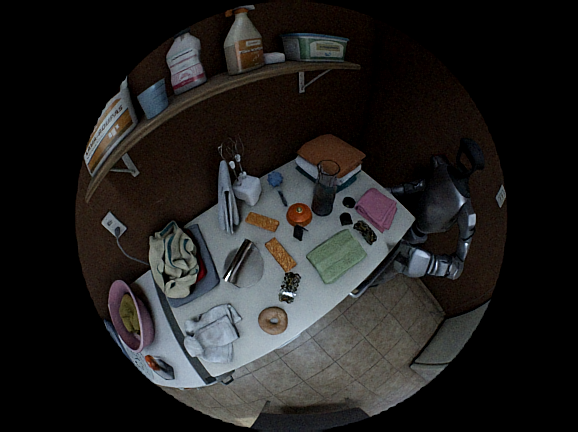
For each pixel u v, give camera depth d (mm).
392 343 1001
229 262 566
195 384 323
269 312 458
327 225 627
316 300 495
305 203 679
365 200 634
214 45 250
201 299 498
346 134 941
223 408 632
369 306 1214
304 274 541
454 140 495
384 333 1068
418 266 386
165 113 216
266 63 328
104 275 406
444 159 475
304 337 1126
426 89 456
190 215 657
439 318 1005
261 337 438
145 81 197
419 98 536
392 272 829
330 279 498
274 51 368
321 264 526
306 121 697
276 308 469
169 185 502
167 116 223
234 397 769
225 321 444
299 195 700
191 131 432
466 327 451
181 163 483
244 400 759
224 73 324
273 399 790
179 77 232
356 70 590
